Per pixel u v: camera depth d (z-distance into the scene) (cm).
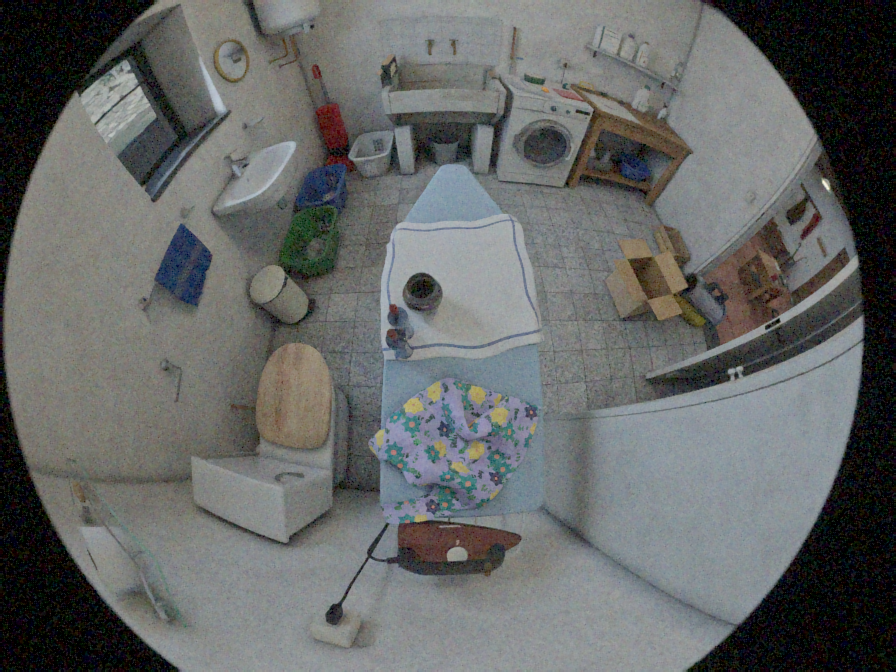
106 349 39.4
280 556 42.6
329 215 168.0
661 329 147.7
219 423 99.3
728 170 82.6
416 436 48.5
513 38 105.1
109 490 22.7
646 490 35.4
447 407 50.5
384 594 35.6
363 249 176.5
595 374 140.1
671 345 143.3
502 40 110.5
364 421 136.5
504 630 22.5
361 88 155.8
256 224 131.1
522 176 189.9
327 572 41.0
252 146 109.0
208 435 89.7
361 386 143.5
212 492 51.5
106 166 23.8
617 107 123.4
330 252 161.6
